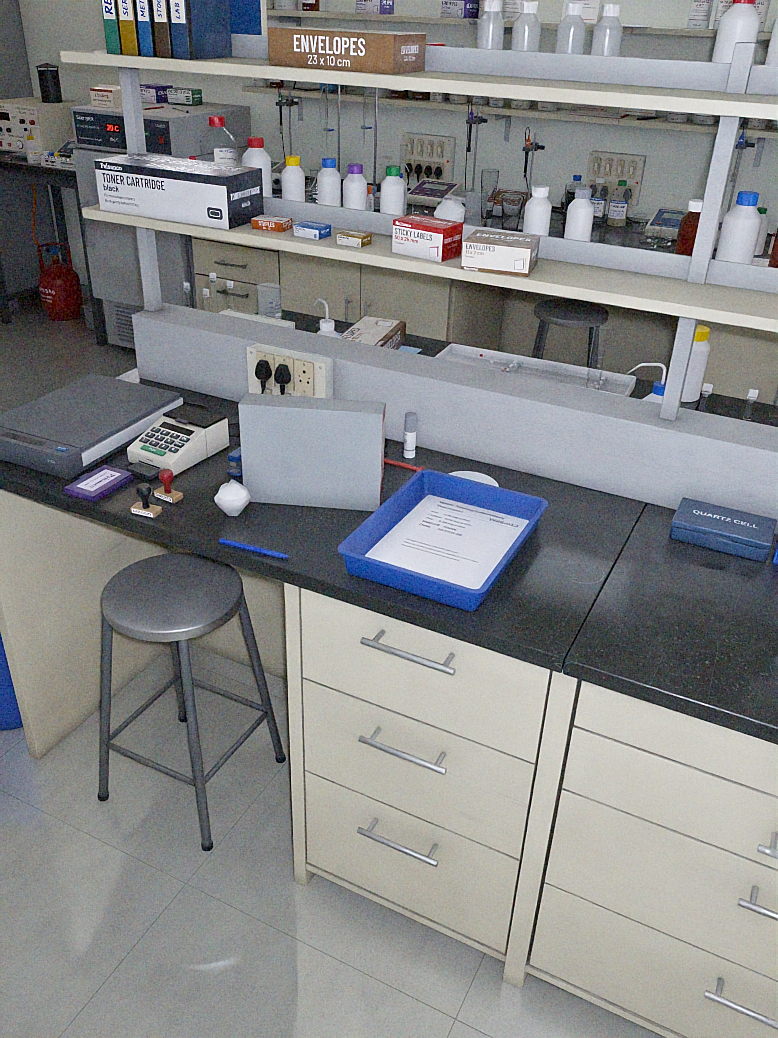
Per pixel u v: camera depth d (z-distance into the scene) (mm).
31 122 4572
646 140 3690
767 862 1350
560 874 1569
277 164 4279
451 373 1856
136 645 2499
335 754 1703
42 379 4407
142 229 2048
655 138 3671
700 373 2142
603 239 3467
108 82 4746
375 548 1550
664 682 1276
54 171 4415
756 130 3333
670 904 1481
